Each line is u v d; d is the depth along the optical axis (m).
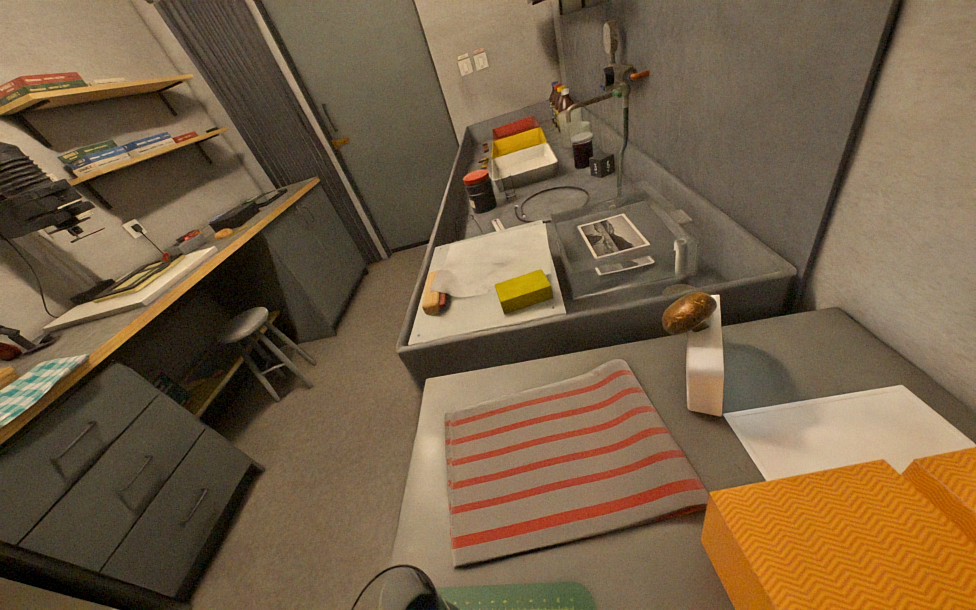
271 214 2.083
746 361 0.452
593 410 0.454
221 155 2.609
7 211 1.327
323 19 2.269
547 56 2.292
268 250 2.076
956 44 0.297
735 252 0.655
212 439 1.491
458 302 0.739
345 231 2.881
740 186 0.623
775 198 0.541
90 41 1.923
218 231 2.040
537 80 2.377
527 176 1.429
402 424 1.694
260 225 1.982
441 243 1.080
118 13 2.099
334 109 2.593
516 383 0.535
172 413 1.364
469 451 0.460
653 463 0.373
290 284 2.227
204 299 2.248
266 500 1.584
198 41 2.241
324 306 2.411
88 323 1.426
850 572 0.211
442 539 0.393
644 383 0.471
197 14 2.156
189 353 2.087
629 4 0.938
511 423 0.474
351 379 2.072
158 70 2.269
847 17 0.373
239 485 1.633
